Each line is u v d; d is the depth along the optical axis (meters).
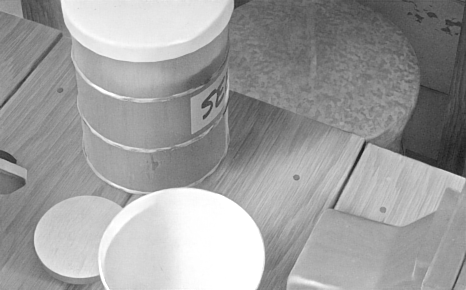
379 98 1.625
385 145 1.650
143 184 0.880
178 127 0.841
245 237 0.804
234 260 0.814
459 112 1.874
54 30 1.022
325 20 1.725
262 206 0.884
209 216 0.820
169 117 0.830
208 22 0.788
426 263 0.688
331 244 0.774
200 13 0.794
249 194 0.892
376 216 0.877
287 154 0.921
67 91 0.970
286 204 0.885
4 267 0.844
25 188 0.896
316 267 0.761
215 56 0.822
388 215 0.878
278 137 0.933
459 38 1.769
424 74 1.972
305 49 1.670
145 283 0.815
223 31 0.821
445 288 0.673
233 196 0.890
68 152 0.922
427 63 1.952
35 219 0.875
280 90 1.623
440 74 1.955
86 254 0.841
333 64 1.651
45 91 0.970
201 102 0.836
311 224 0.872
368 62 1.664
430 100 2.009
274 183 0.900
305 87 1.623
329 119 1.595
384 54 1.685
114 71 0.800
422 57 1.948
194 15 0.793
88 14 0.794
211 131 0.871
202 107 0.841
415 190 0.895
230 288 0.808
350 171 0.912
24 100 0.962
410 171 0.909
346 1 1.781
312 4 1.765
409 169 0.910
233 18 1.748
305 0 1.775
